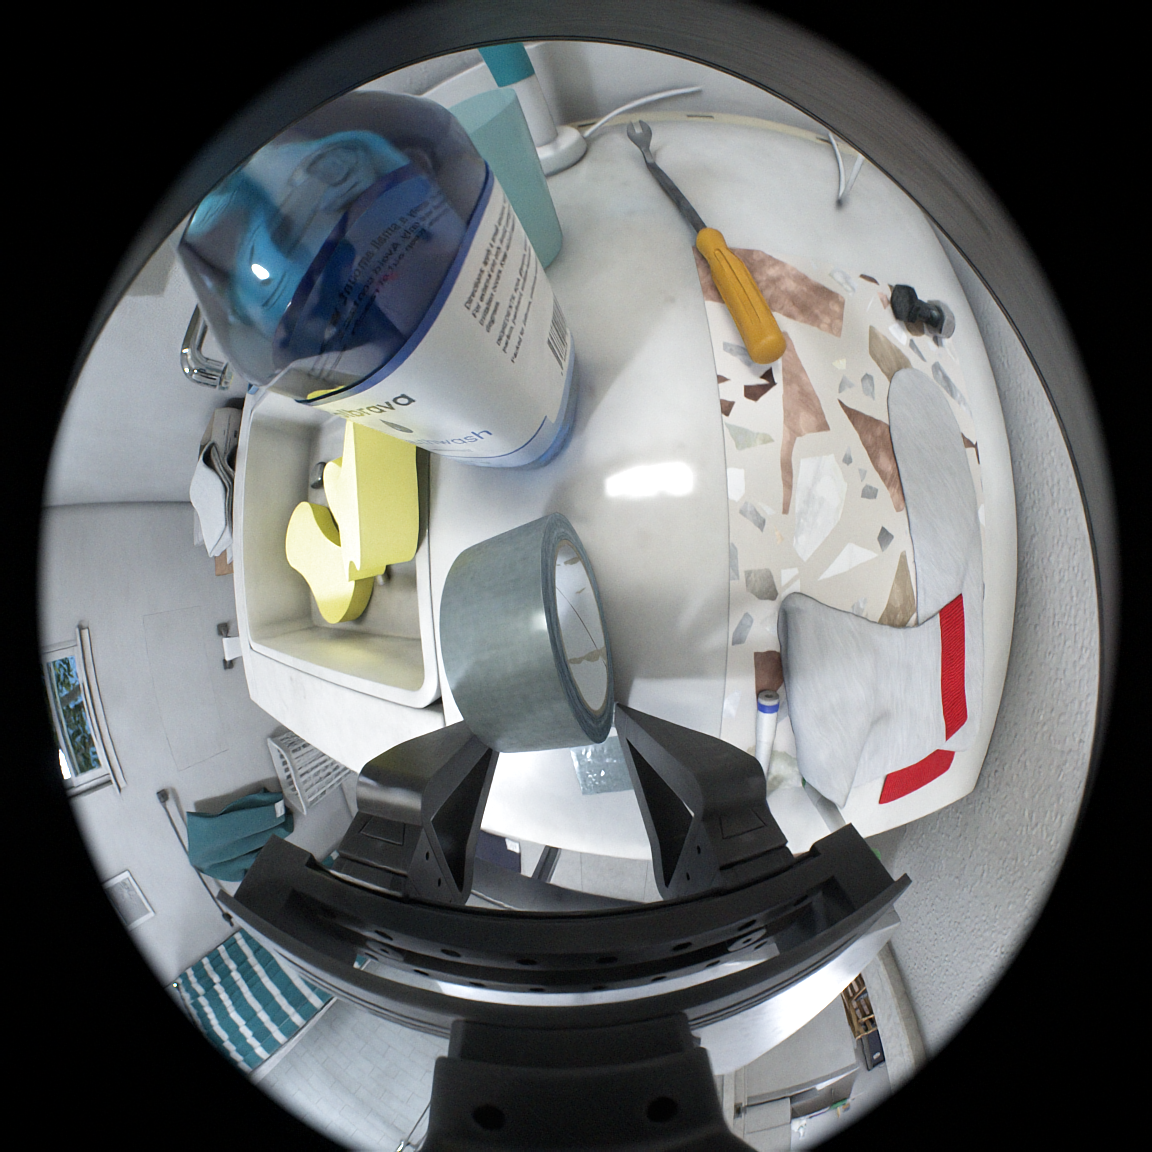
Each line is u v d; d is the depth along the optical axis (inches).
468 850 3.16
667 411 5.48
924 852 4.87
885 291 3.51
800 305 4.39
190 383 8.69
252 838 31.14
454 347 2.38
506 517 6.48
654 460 5.64
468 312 2.26
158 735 17.48
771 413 4.93
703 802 2.39
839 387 4.43
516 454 4.89
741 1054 4.98
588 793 6.58
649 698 6.06
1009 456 2.63
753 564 5.32
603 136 4.69
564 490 6.13
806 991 4.19
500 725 3.55
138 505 15.41
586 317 5.66
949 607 3.85
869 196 2.70
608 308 5.52
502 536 4.14
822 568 4.95
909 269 2.99
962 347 2.81
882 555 4.53
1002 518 3.05
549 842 7.03
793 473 4.95
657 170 4.38
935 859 4.13
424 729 7.67
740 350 4.93
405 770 2.49
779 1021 4.46
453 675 3.49
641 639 6.00
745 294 4.07
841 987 3.77
